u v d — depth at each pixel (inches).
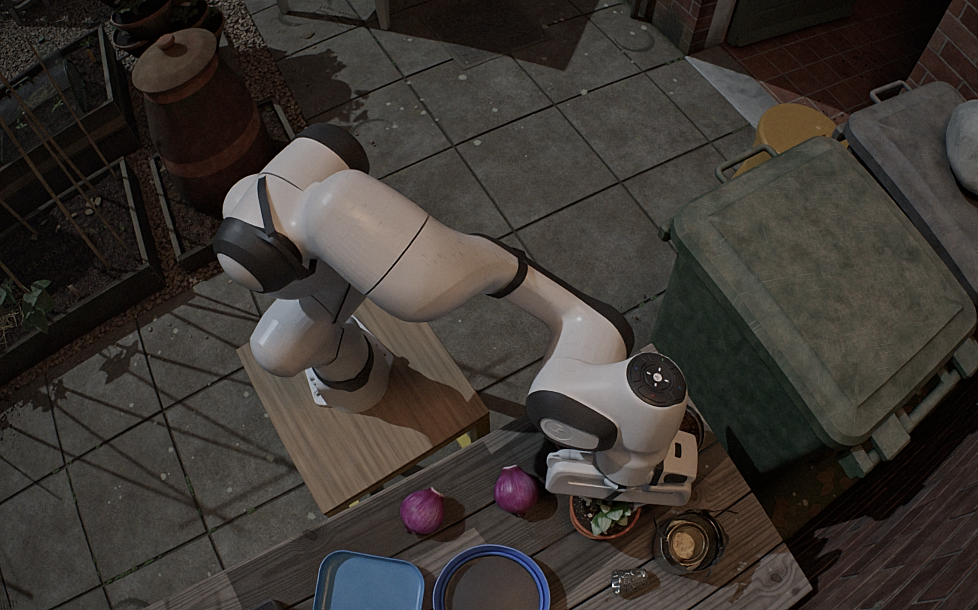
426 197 91.95
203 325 83.67
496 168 94.16
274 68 104.15
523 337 83.09
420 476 42.33
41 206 85.47
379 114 98.86
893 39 112.21
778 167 47.25
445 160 94.74
